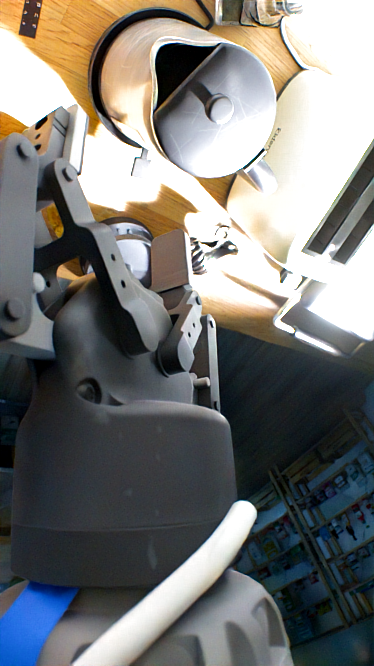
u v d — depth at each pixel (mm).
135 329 116
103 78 387
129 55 326
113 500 86
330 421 3760
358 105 385
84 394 100
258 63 278
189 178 562
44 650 68
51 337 101
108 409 96
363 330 790
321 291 657
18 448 105
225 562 81
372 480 3492
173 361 140
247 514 95
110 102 386
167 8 374
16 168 91
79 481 89
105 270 113
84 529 84
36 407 102
